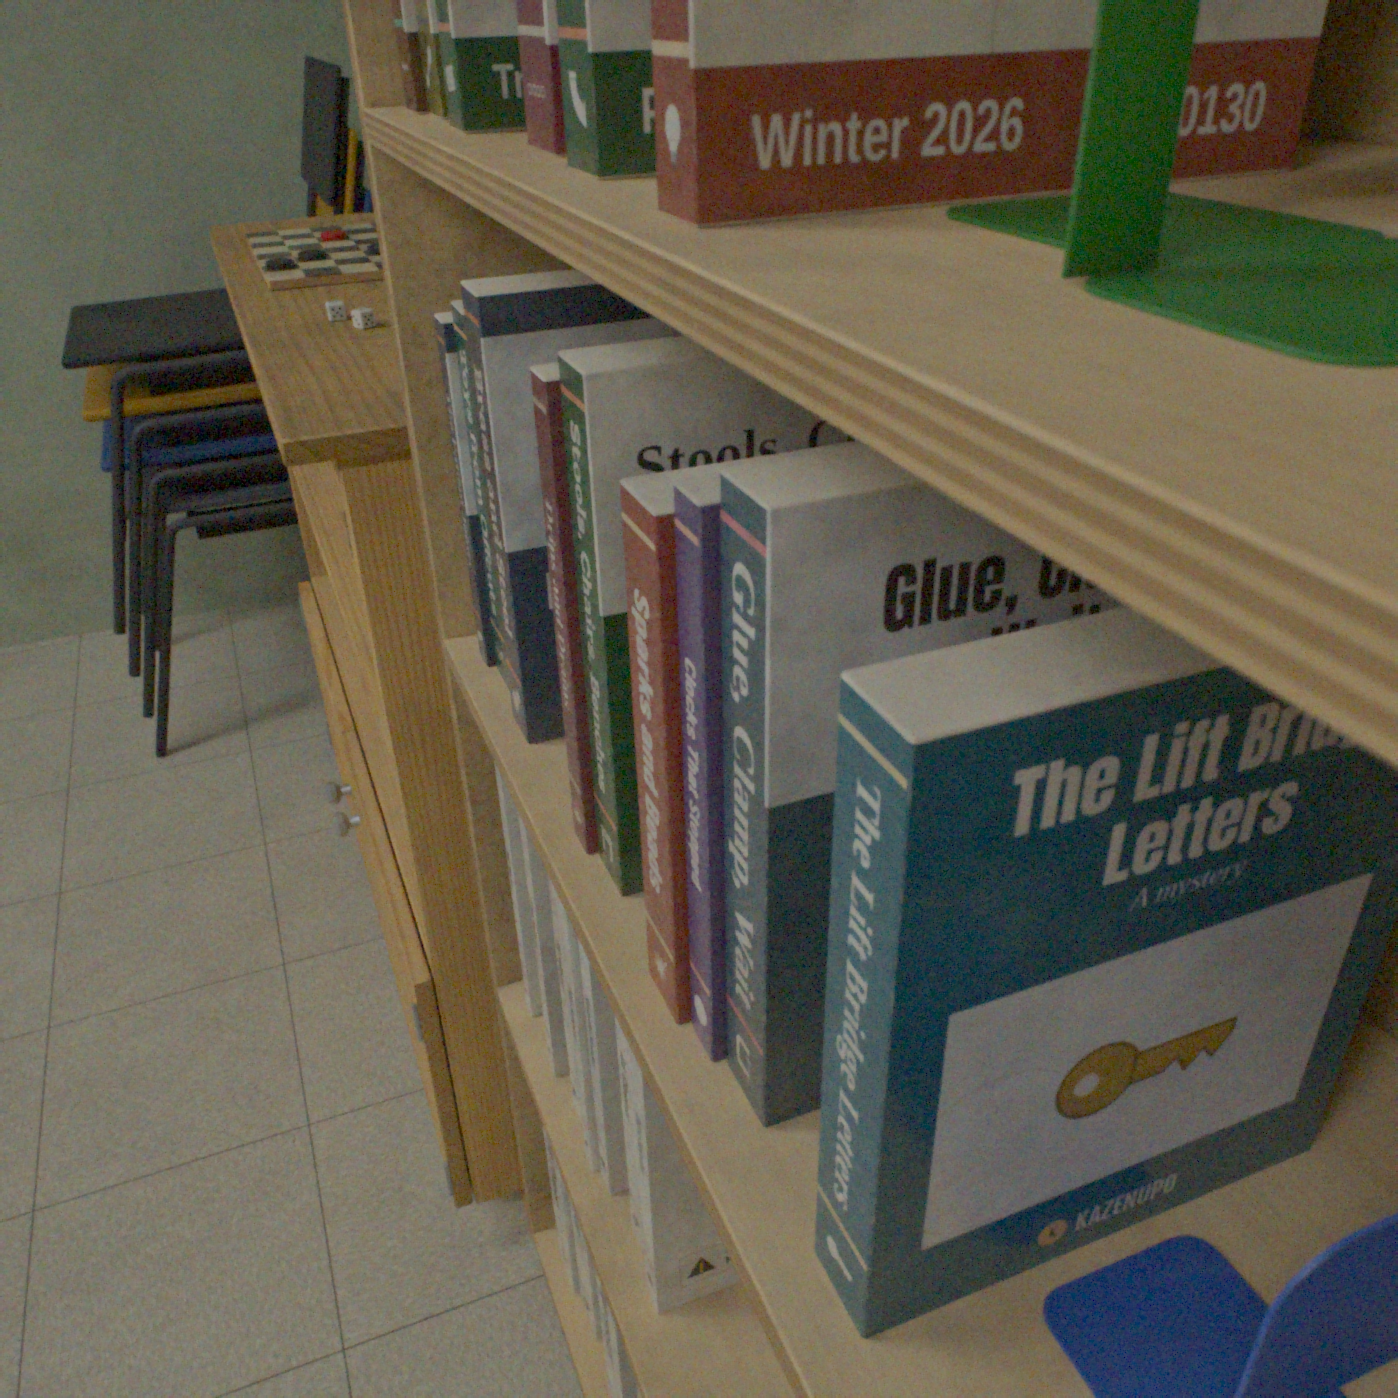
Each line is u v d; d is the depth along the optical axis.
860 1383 0.401
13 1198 1.379
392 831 1.285
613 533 0.514
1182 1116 0.422
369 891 1.835
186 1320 1.247
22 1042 1.585
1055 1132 0.395
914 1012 0.335
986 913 0.326
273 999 1.642
